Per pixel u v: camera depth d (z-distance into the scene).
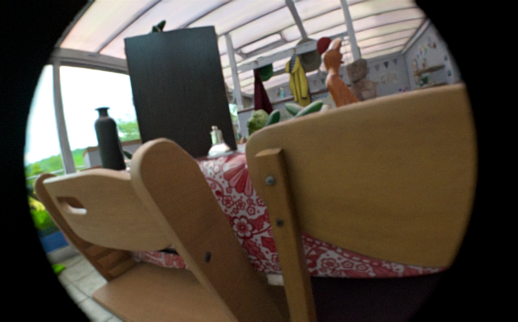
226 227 0.275
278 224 0.196
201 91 0.556
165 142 0.197
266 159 0.185
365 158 0.145
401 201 0.138
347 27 1.884
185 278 0.457
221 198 0.320
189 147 0.561
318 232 0.196
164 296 0.400
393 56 4.425
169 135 0.548
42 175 0.369
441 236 0.127
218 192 0.319
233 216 0.319
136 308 0.367
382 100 0.127
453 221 0.120
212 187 0.321
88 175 0.215
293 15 2.137
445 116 0.108
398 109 0.123
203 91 0.557
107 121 0.551
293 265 0.204
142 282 0.458
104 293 0.419
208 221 0.242
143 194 0.174
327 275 0.282
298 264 0.202
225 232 0.271
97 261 0.450
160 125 0.541
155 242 0.244
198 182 0.234
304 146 0.175
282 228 0.197
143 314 0.349
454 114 0.105
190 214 0.216
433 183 0.123
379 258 0.161
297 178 0.193
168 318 0.336
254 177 0.255
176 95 0.543
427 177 0.124
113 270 0.482
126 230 0.244
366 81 0.689
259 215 0.298
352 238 0.172
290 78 2.133
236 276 0.281
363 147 0.143
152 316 0.343
